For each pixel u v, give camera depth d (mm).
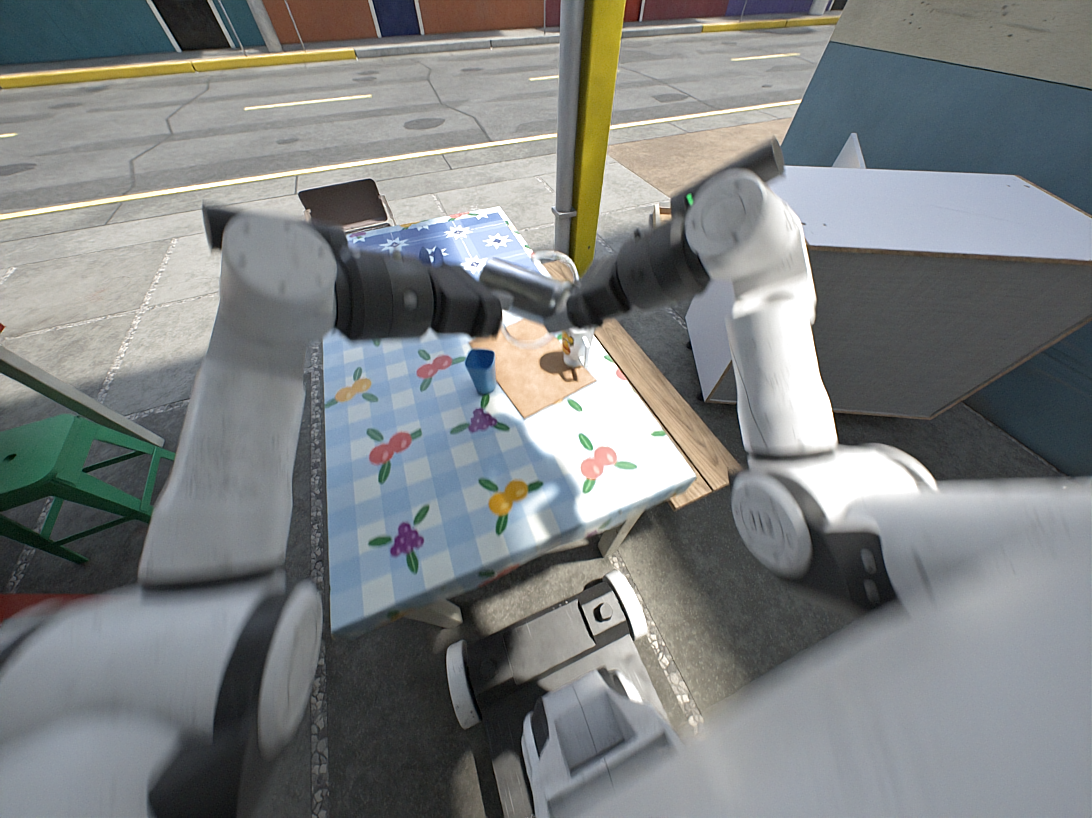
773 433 297
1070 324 1090
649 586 1228
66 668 154
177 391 1781
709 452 1061
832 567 228
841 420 1653
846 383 1404
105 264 2514
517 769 837
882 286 1057
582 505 659
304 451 1564
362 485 685
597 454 725
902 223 1048
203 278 2396
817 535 235
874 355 1274
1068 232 1014
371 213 2548
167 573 193
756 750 54
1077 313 1058
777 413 293
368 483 688
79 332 2063
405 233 1290
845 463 277
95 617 173
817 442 284
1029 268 967
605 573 1254
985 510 176
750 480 283
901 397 1435
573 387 830
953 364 1268
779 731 58
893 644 73
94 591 1223
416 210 3001
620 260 384
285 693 180
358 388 837
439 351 912
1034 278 987
